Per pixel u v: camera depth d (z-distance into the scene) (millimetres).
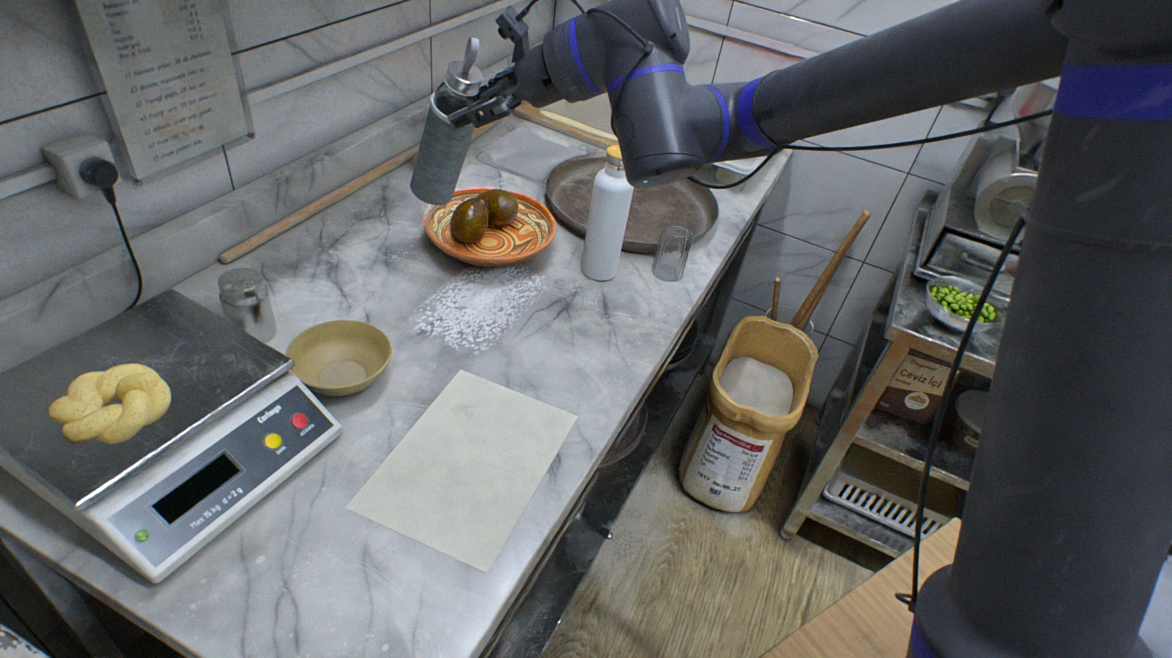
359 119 1472
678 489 2104
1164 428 400
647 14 804
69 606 1179
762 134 832
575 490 963
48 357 878
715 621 1801
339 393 990
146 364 890
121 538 759
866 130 1861
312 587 808
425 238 1366
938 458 1662
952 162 1813
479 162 1628
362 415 1009
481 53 1796
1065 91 395
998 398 466
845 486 1980
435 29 1566
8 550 1036
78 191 957
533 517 919
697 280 1387
